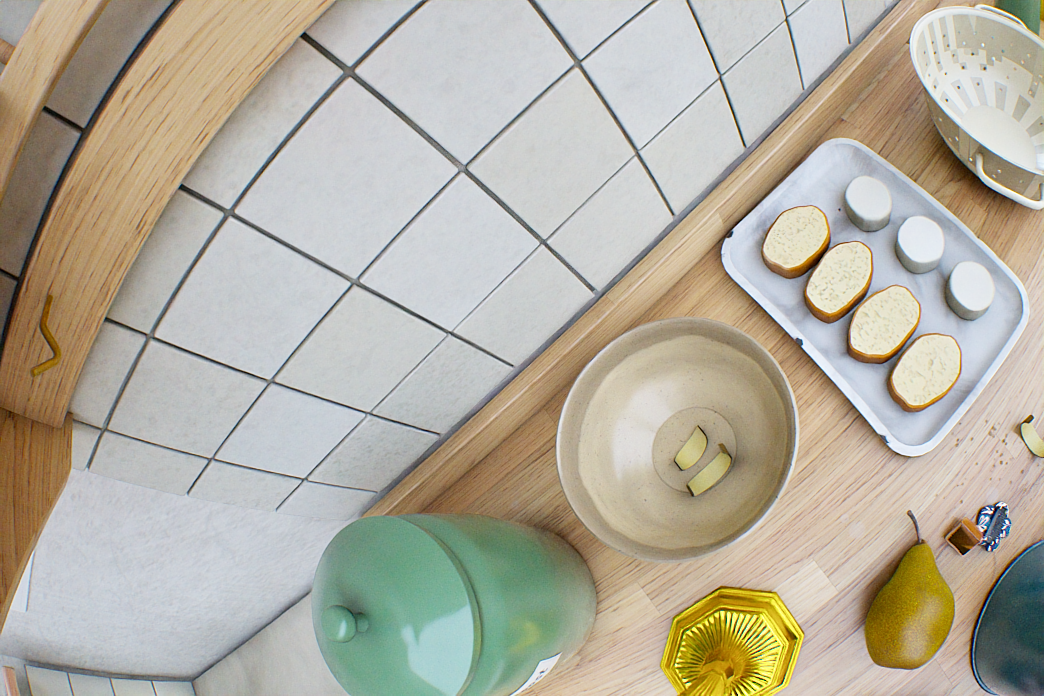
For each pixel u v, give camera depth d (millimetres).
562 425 416
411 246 340
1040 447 237
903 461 323
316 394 390
